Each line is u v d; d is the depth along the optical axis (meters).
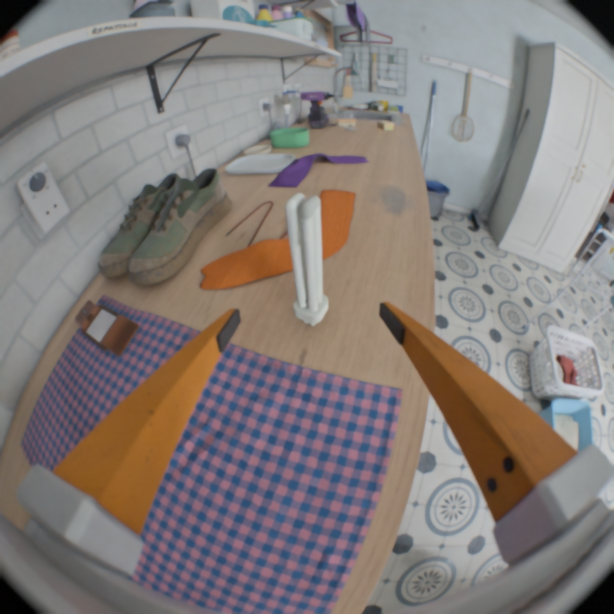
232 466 0.202
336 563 0.136
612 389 0.726
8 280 0.202
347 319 0.301
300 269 0.227
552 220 1.223
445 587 0.434
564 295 1.332
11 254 0.199
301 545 0.150
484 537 0.556
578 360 0.898
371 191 0.507
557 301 1.305
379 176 0.563
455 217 2.006
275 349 0.282
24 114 0.107
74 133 0.238
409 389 0.239
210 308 0.327
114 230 0.428
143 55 0.213
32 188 0.179
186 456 0.207
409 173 0.581
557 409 0.793
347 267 0.356
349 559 0.137
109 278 0.399
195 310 0.327
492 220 1.844
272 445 0.215
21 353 0.241
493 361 1.118
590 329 1.085
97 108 0.253
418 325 0.090
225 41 0.309
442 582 0.460
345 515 0.167
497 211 1.728
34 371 0.267
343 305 0.314
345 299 0.320
